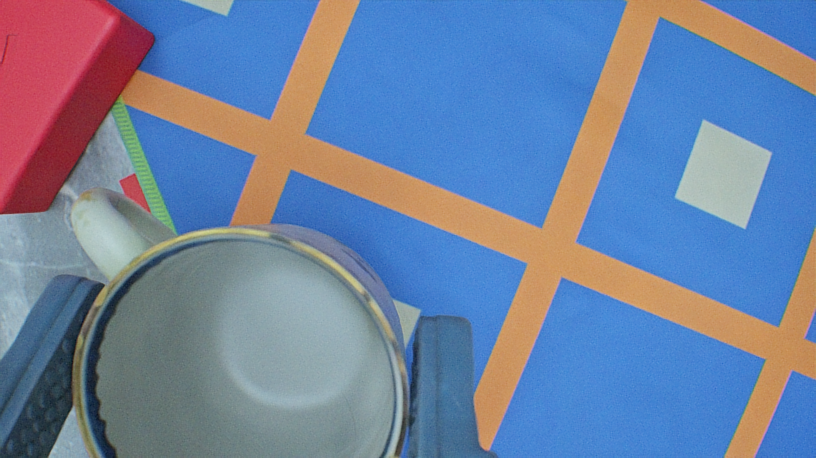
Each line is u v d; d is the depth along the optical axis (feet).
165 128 0.653
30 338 0.383
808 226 0.676
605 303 0.673
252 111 0.655
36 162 0.571
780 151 0.672
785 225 0.675
